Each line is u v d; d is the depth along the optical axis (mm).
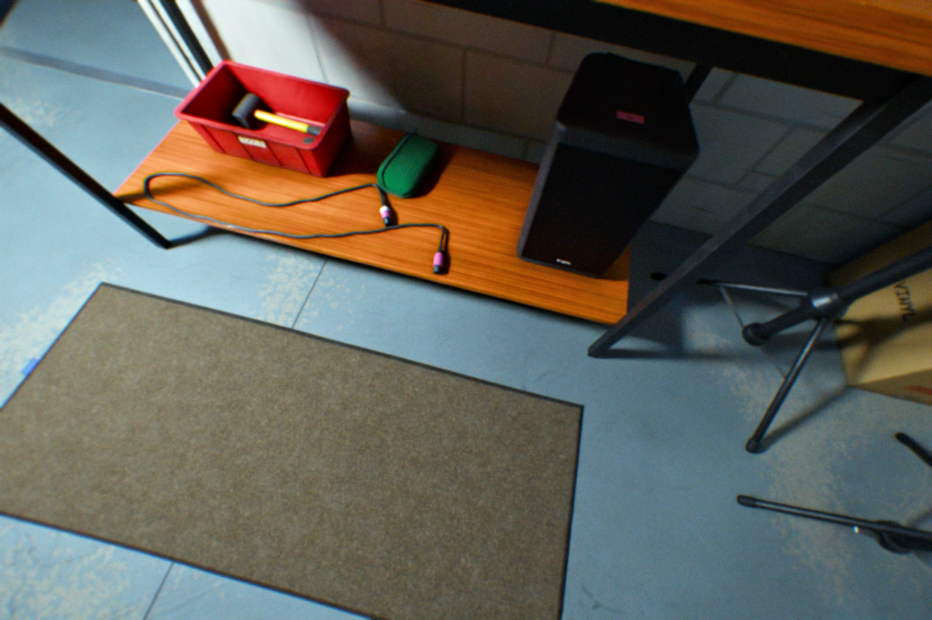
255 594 795
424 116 1163
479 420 983
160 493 855
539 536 880
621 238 796
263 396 965
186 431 915
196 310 1050
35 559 790
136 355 983
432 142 1082
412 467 921
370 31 967
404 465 922
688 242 1309
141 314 1032
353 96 1160
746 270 1277
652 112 631
